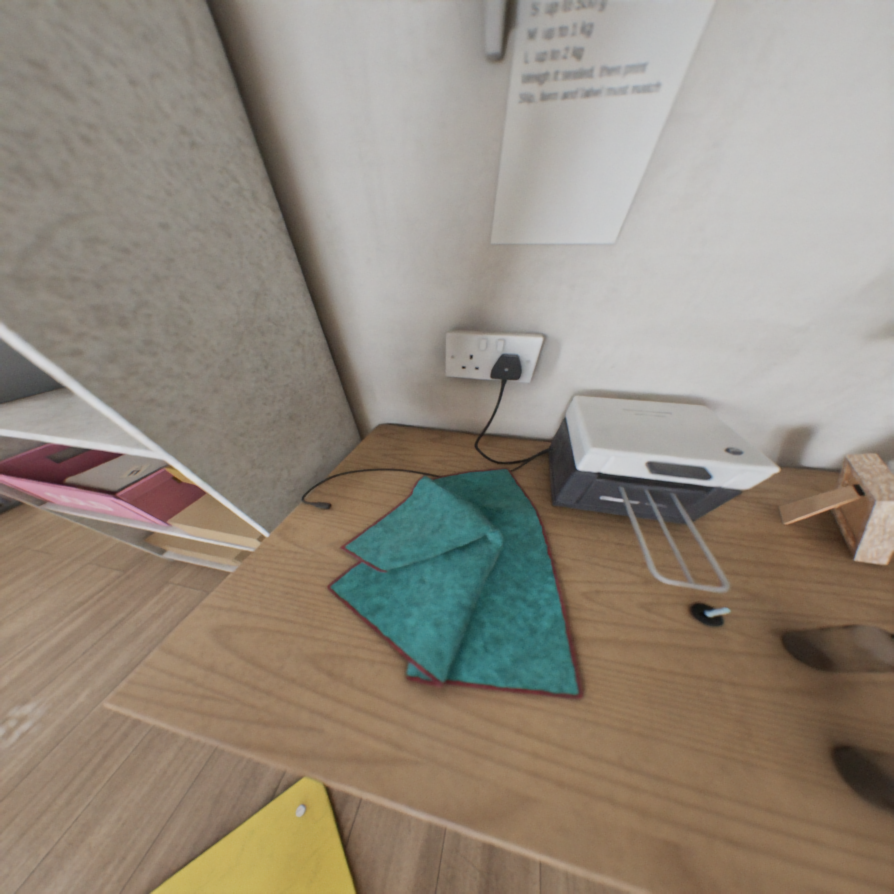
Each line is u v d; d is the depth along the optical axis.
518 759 0.204
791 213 0.276
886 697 0.234
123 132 0.211
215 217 0.282
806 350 0.366
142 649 0.817
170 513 0.641
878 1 0.193
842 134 0.236
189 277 0.272
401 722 0.221
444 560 0.322
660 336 0.387
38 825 0.560
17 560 1.061
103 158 0.204
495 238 0.338
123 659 0.796
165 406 0.277
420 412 0.599
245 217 0.310
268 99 0.286
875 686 0.240
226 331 0.318
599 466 0.326
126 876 0.514
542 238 0.329
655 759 0.204
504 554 0.345
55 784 0.604
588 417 0.370
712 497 0.329
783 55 0.215
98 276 0.215
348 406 0.605
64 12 0.176
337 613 0.290
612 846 0.174
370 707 0.228
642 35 0.219
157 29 0.216
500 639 0.266
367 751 0.208
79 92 0.188
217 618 0.285
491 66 0.244
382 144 0.295
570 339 0.415
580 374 0.456
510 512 0.392
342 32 0.246
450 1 0.225
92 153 0.199
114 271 0.222
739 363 0.394
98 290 0.216
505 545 0.356
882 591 0.310
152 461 0.725
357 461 0.514
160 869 0.520
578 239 0.323
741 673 0.248
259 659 0.256
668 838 0.176
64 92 0.182
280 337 0.391
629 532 0.378
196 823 0.563
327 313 0.461
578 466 0.336
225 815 0.571
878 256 0.287
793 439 0.471
